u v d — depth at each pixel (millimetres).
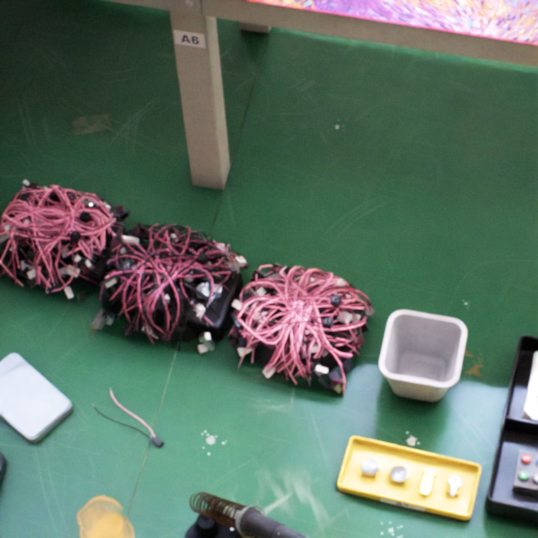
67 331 1782
